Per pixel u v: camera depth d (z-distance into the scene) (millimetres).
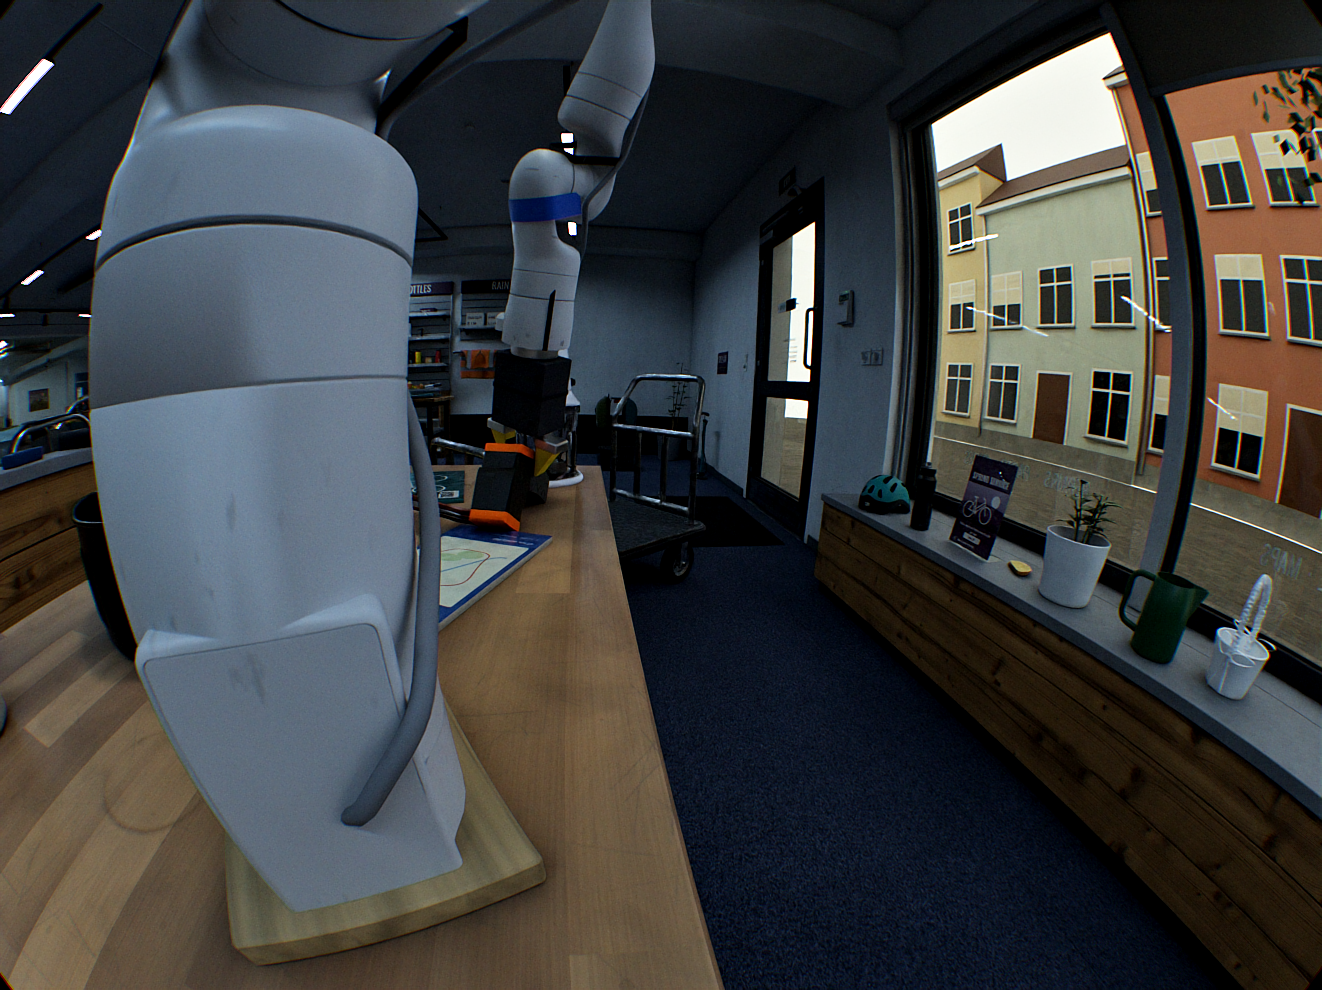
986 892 552
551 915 105
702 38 1400
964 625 1121
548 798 156
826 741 1107
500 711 206
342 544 81
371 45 70
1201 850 243
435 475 715
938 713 1171
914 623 1352
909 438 1974
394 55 83
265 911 63
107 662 139
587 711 213
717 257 4542
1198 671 468
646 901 113
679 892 117
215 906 61
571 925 102
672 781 980
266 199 51
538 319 431
